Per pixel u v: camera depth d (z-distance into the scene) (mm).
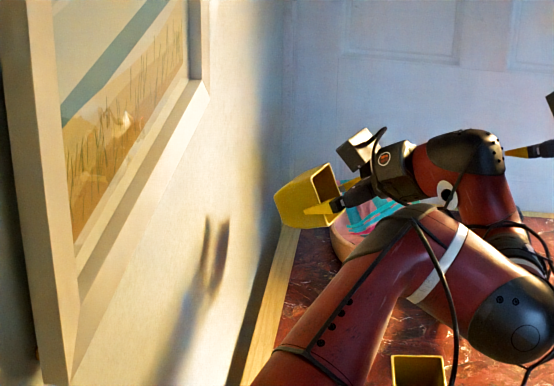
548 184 2373
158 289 1178
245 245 1864
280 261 2052
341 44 2284
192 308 1396
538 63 2232
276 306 1912
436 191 1485
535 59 2230
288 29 2183
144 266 1102
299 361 980
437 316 1087
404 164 1477
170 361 1274
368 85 2318
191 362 1417
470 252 1062
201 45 1158
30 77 629
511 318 1047
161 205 1163
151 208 978
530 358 1066
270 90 2048
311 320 1013
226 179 1598
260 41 1853
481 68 2247
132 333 1069
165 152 1019
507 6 2167
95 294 808
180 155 1092
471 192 1443
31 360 758
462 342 1811
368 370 1015
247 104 1756
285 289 1963
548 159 2324
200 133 1360
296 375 970
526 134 2304
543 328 1051
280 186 2359
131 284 1051
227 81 1537
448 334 1832
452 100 2298
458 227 1082
